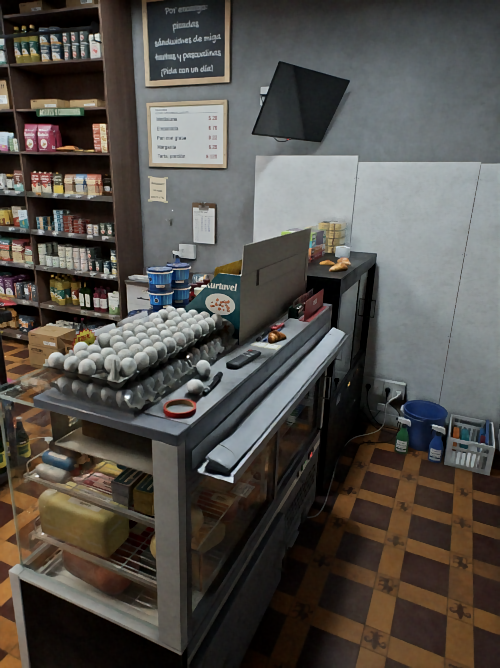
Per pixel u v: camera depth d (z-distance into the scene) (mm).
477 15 2993
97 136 3968
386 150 3401
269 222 3528
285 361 1791
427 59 3157
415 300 3250
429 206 3056
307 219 3403
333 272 2507
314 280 2407
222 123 3836
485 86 3069
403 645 1899
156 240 4418
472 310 3118
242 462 1247
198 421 1204
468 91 3112
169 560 1245
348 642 1902
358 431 3472
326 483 2866
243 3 3536
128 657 1440
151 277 1888
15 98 4206
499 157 3139
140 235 4441
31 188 4480
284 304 2134
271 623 1969
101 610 1443
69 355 1287
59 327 4523
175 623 1303
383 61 3263
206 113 3869
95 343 1372
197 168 4046
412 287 3235
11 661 1808
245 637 1751
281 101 2989
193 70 3819
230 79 3724
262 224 3555
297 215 3425
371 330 3434
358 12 3248
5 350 4883
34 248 4608
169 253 4399
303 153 3645
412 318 3291
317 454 2567
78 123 4402
